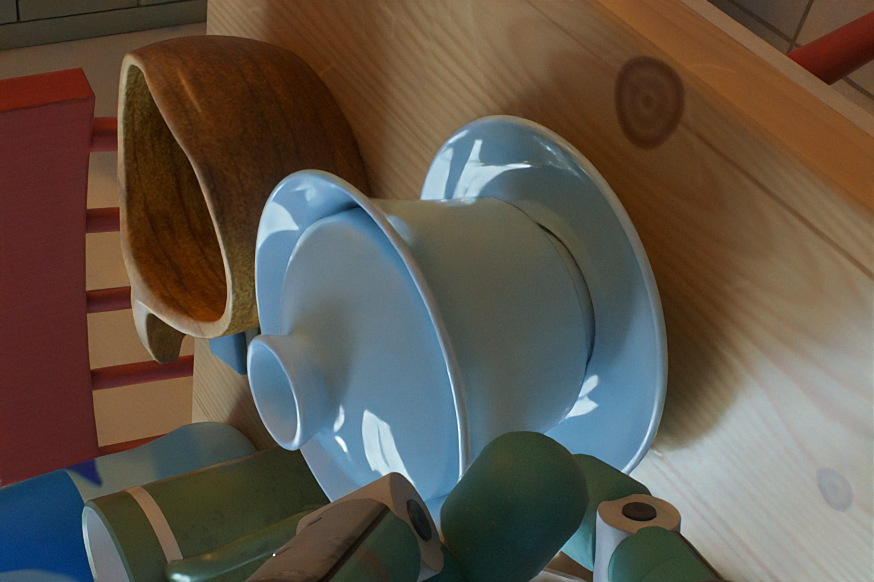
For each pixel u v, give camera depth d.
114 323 1.137
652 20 0.259
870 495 0.233
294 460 0.462
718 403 0.265
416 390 0.238
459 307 0.237
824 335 0.232
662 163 0.259
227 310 0.368
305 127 0.360
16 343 0.586
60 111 0.478
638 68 0.257
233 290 0.357
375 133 0.369
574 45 0.274
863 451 0.232
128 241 0.421
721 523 0.275
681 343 0.270
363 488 0.145
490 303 0.245
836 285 0.226
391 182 0.368
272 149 0.349
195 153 0.341
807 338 0.236
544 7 0.280
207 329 0.390
